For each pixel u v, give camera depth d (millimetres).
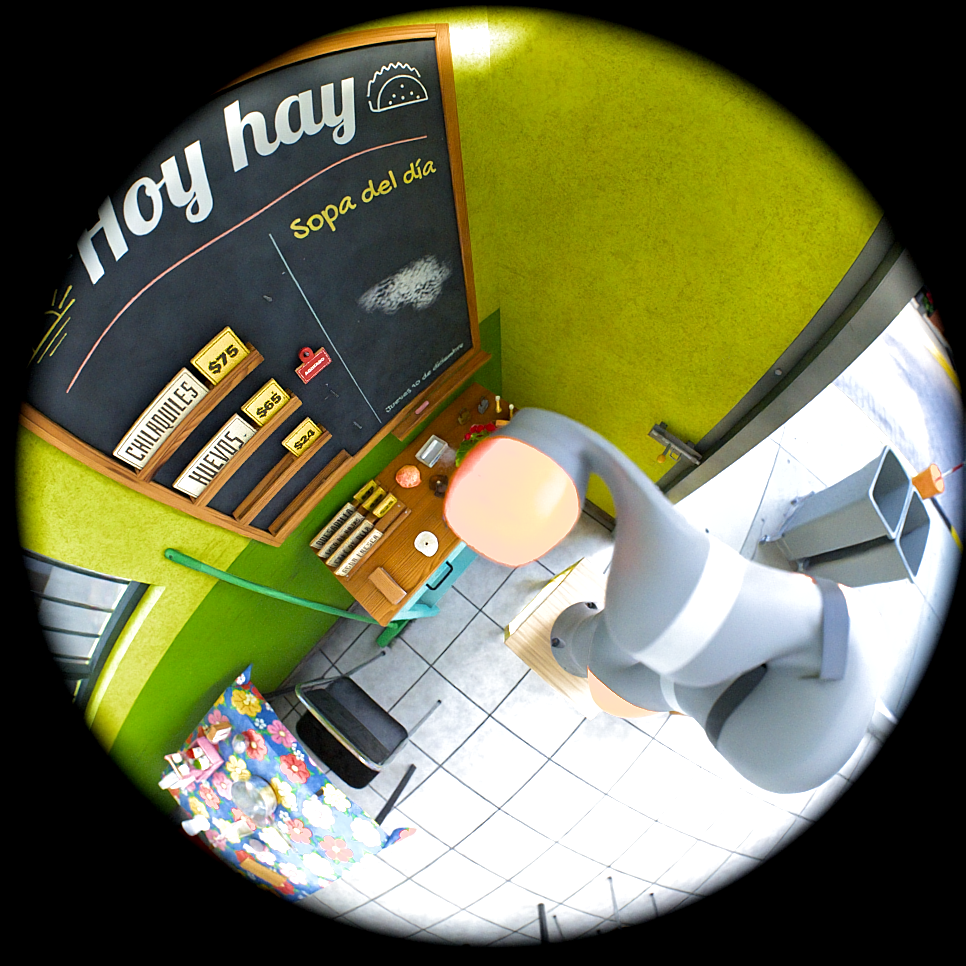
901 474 943
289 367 568
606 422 1168
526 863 1054
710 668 207
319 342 591
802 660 200
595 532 1793
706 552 235
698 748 1265
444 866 1052
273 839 608
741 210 381
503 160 589
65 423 240
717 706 266
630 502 278
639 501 270
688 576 223
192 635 716
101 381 273
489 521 263
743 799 1065
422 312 769
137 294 260
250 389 523
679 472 1073
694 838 1005
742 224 401
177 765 685
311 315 536
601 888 922
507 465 279
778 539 1553
